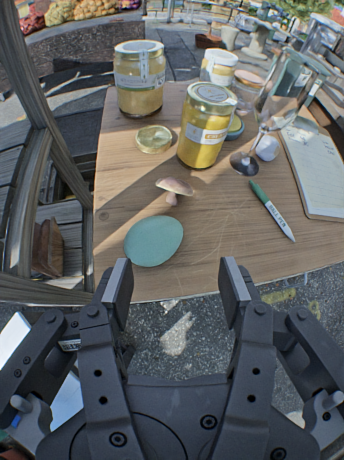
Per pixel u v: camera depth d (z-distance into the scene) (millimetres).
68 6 671
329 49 538
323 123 533
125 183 303
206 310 1018
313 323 63
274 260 282
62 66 1059
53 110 1458
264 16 2311
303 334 59
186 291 258
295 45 2796
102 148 324
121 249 268
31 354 52
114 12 808
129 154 323
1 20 72
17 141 260
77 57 1029
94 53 1042
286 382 887
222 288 108
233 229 293
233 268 100
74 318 76
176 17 2970
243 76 322
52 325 65
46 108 270
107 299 82
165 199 299
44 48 842
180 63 1910
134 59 231
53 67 1036
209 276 267
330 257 293
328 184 346
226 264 104
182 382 51
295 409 813
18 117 1410
